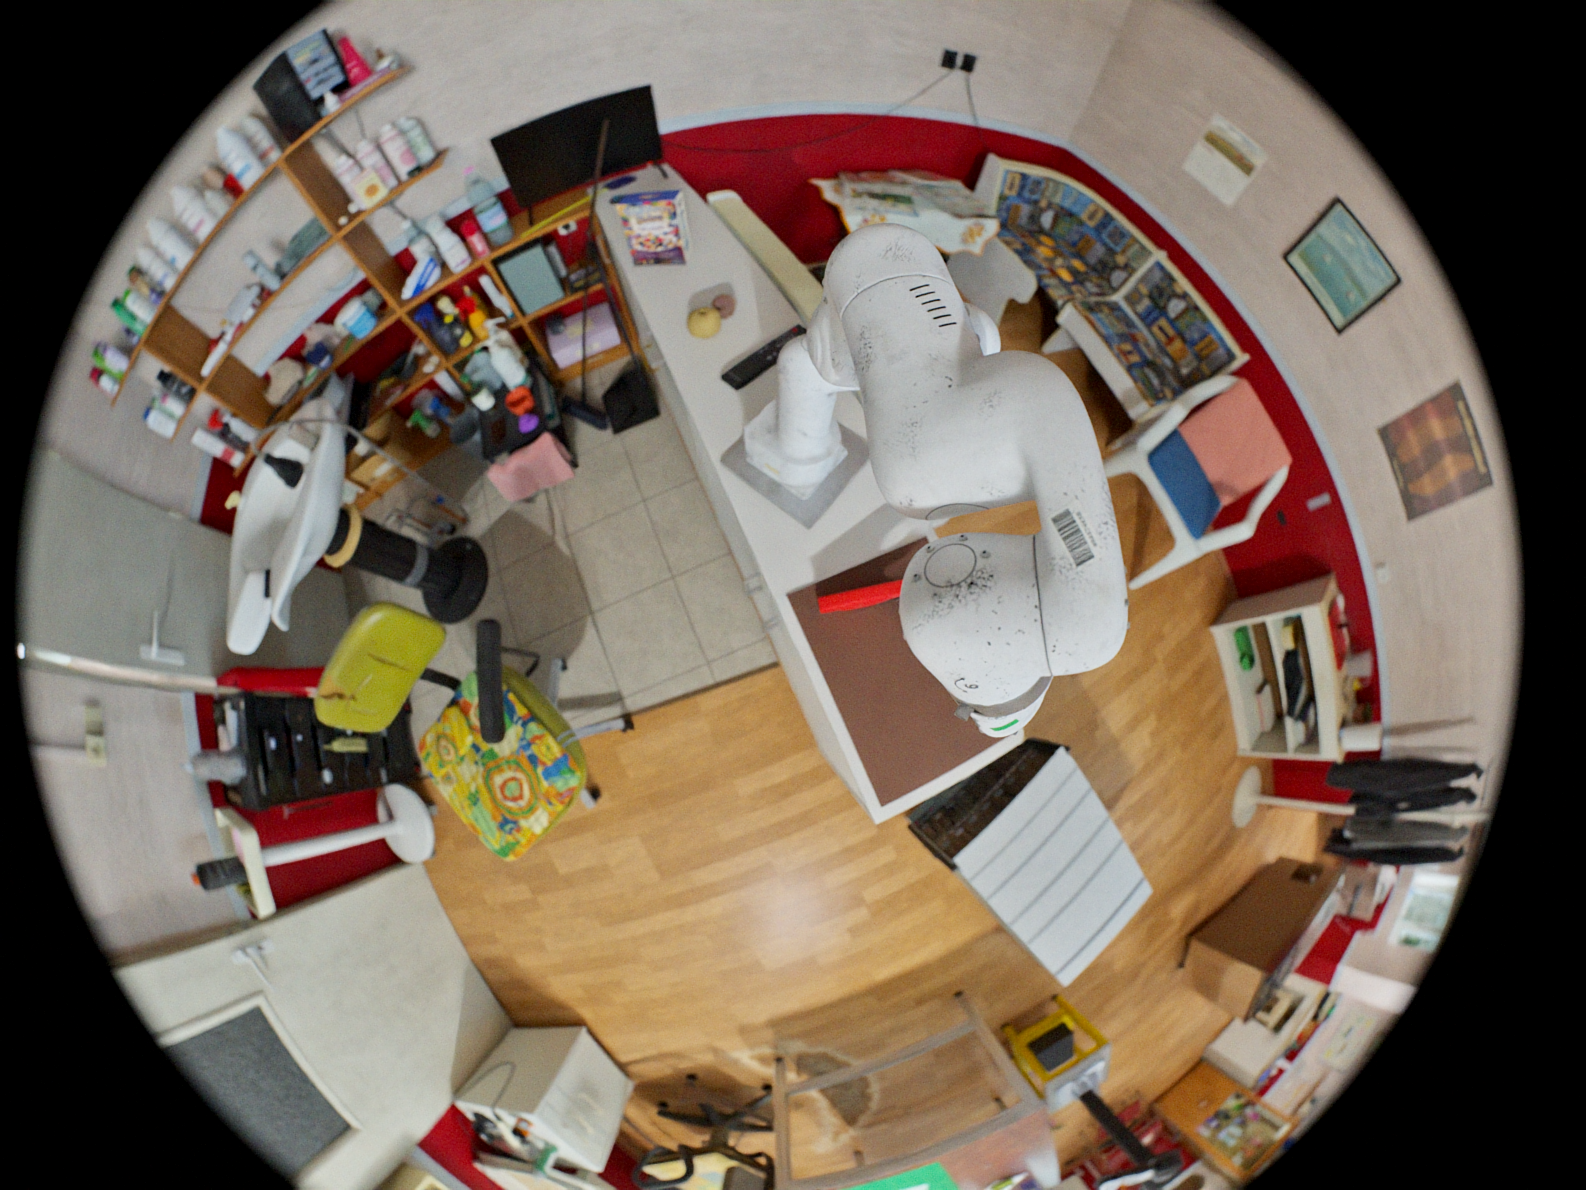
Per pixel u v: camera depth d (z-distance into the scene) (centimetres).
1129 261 114.7
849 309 21.2
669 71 60.9
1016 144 106.8
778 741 141.5
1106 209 105.7
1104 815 94.2
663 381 121.1
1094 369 174.8
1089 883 90.2
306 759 77.5
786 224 148.5
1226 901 118.4
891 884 131.9
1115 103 54.8
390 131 30.9
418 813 121.5
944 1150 45.8
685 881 132.0
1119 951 119.7
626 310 142.0
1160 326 120.3
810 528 71.6
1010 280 146.9
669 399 130.1
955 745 65.0
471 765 89.9
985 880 92.0
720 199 88.3
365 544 93.7
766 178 120.2
